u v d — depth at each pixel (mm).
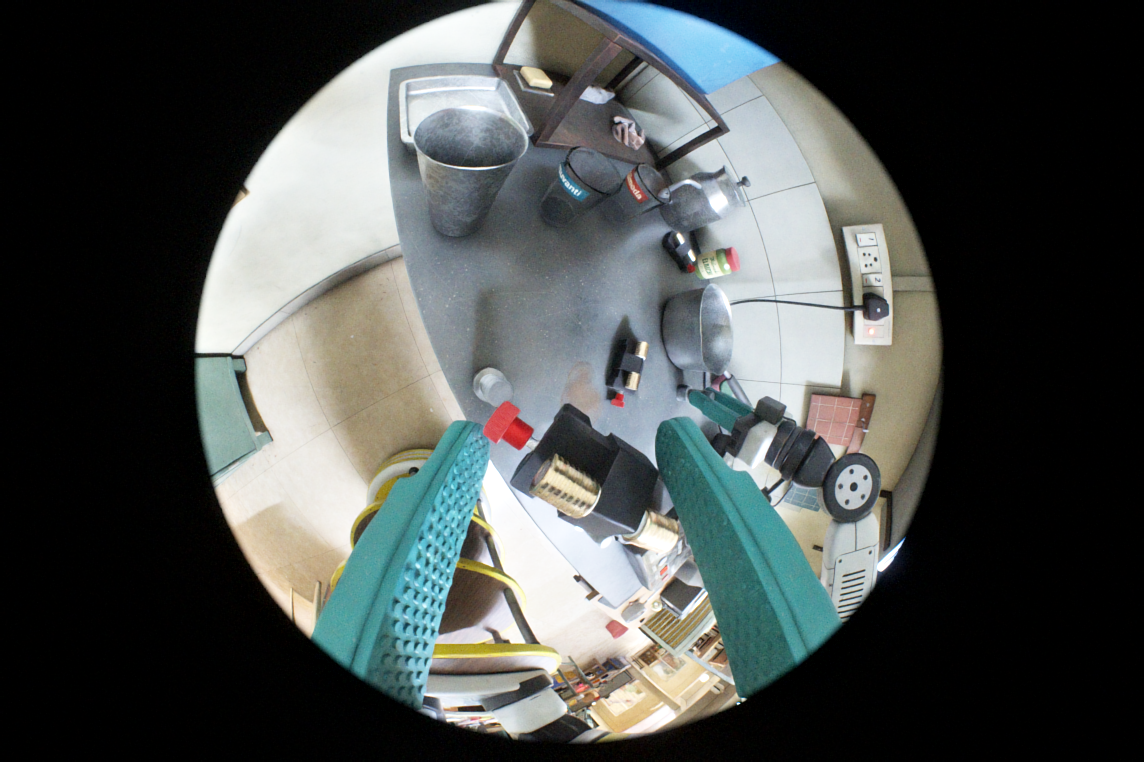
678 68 68
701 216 276
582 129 217
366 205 350
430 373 853
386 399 749
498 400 141
